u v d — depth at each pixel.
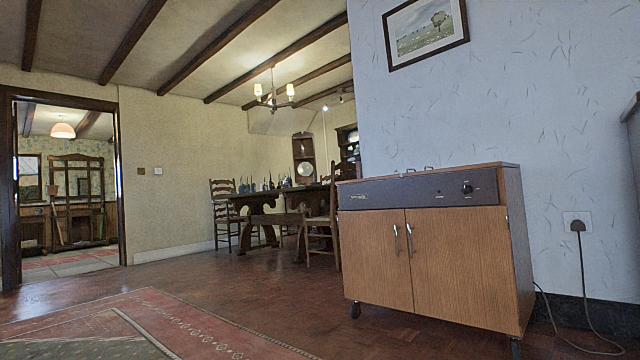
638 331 1.095
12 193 2.869
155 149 3.860
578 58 1.204
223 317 1.647
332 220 2.441
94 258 4.354
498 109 1.402
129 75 3.433
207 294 2.114
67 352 1.375
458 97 1.524
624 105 1.118
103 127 5.389
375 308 1.604
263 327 1.481
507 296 1.004
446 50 1.557
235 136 4.730
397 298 1.288
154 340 1.425
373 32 1.865
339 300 1.772
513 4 1.353
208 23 2.580
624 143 1.119
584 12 1.189
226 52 3.097
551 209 1.273
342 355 1.162
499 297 1.021
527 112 1.325
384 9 1.808
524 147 1.335
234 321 1.587
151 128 3.850
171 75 3.523
